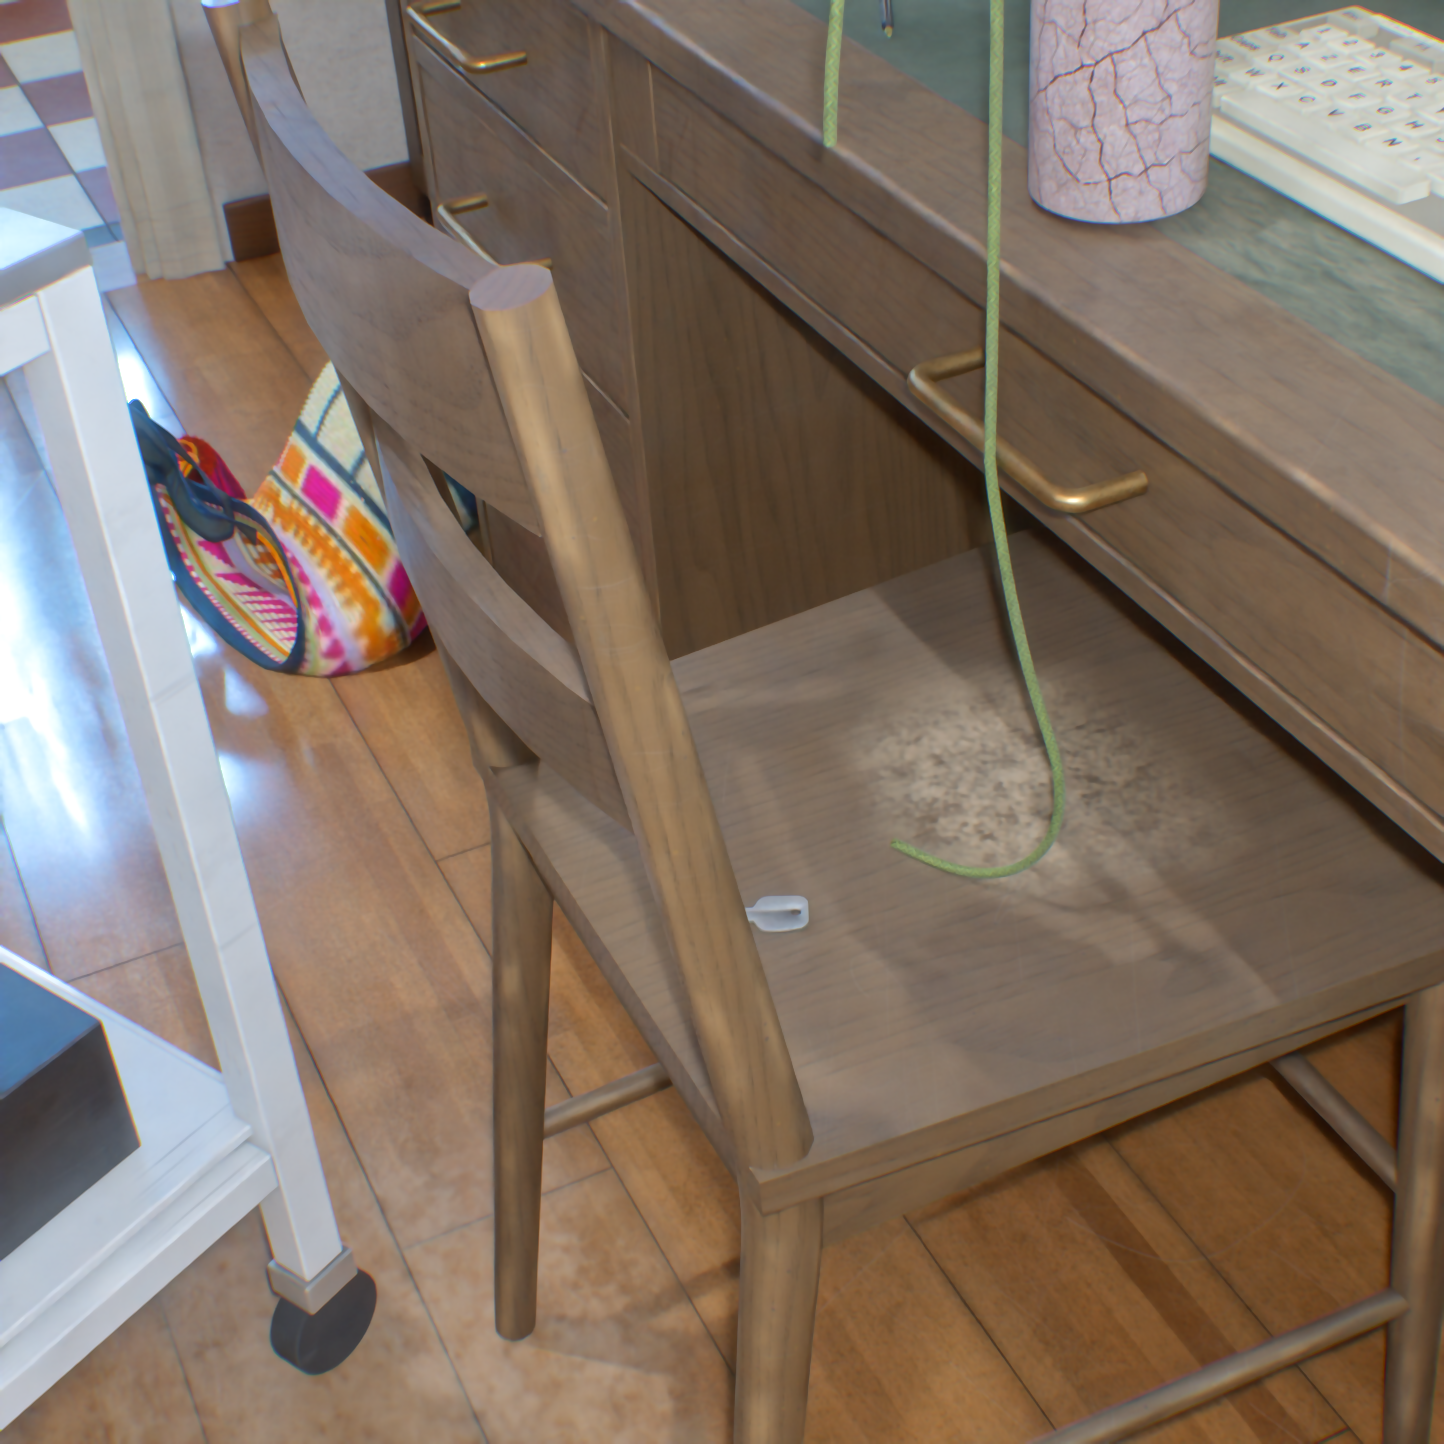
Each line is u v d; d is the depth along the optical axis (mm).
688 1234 1473
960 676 1181
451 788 1877
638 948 1026
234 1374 1406
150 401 2478
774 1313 963
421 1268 1465
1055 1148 1001
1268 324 847
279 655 2050
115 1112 1239
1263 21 1105
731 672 1197
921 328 1043
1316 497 753
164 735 1100
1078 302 872
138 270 2749
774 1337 970
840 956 1013
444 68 1616
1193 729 1131
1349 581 792
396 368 757
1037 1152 997
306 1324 1362
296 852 1822
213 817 1147
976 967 1001
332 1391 1391
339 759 1920
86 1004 1367
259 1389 1395
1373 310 850
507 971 1230
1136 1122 1527
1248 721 1134
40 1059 1185
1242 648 871
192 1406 1388
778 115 1059
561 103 1406
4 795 1909
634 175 1334
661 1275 1447
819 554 1578
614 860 1077
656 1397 1372
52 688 2035
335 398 2014
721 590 1557
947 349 1025
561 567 717
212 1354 1419
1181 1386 1143
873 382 1519
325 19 2661
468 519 2040
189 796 1128
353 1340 1408
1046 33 890
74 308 974
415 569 935
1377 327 839
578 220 1446
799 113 1048
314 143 789
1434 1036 1062
